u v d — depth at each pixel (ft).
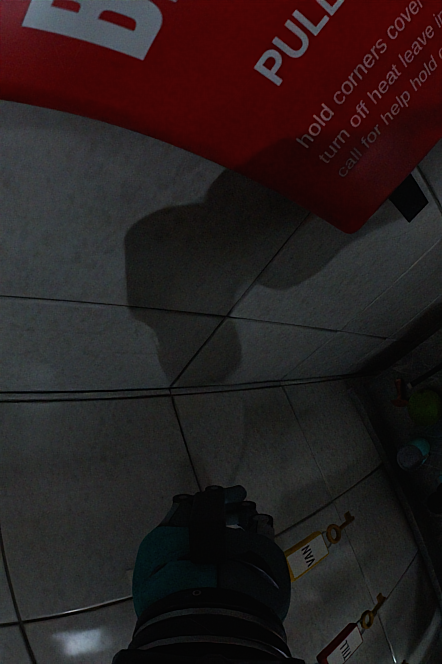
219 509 0.340
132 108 0.219
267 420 1.287
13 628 0.379
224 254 0.619
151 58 0.180
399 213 0.659
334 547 1.005
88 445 0.821
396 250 0.813
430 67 0.208
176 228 0.519
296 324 1.021
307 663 0.604
